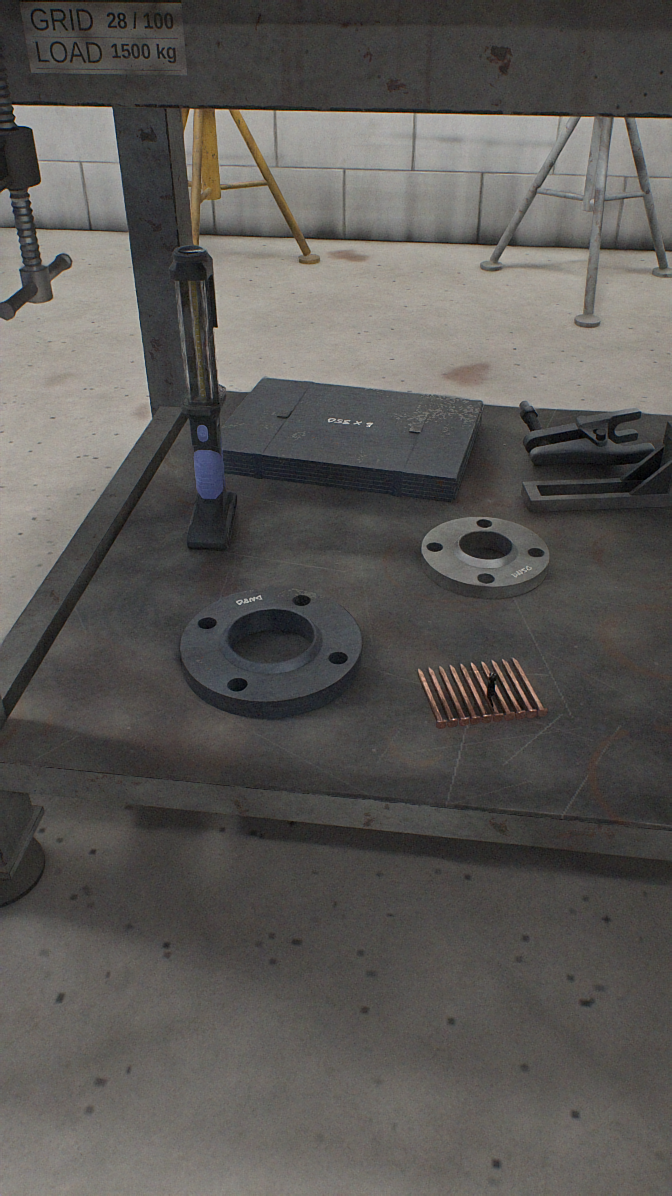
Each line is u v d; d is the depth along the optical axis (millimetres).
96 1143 811
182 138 1358
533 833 860
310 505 1272
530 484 1279
